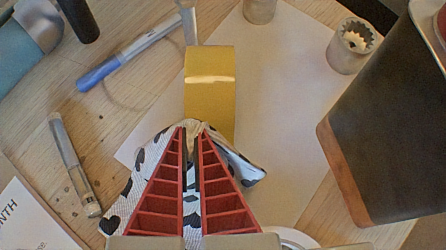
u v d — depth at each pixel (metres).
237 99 0.345
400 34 0.166
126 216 0.299
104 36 0.368
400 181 0.211
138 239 0.124
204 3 0.381
